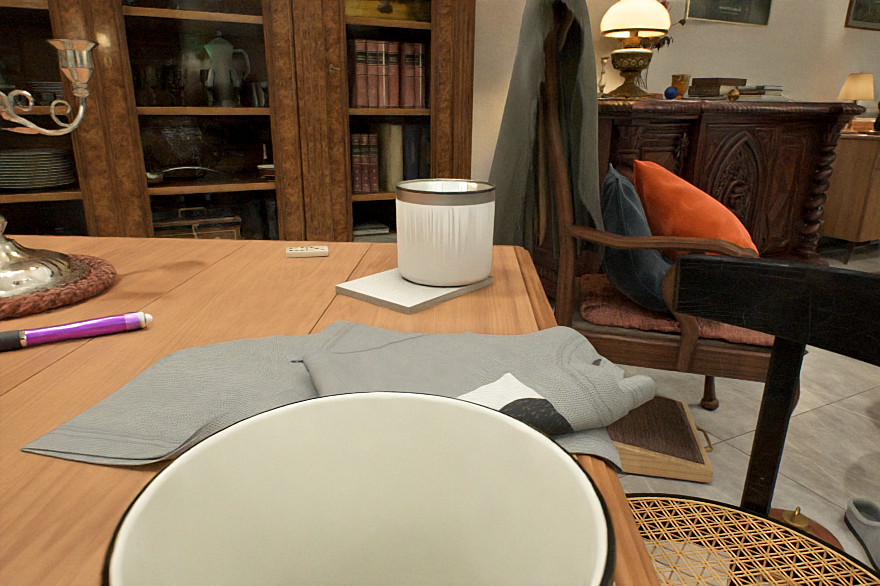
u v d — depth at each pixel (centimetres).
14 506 26.1
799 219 307.1
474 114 263.8
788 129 282.8
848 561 64.6
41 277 52.1
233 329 46.7
